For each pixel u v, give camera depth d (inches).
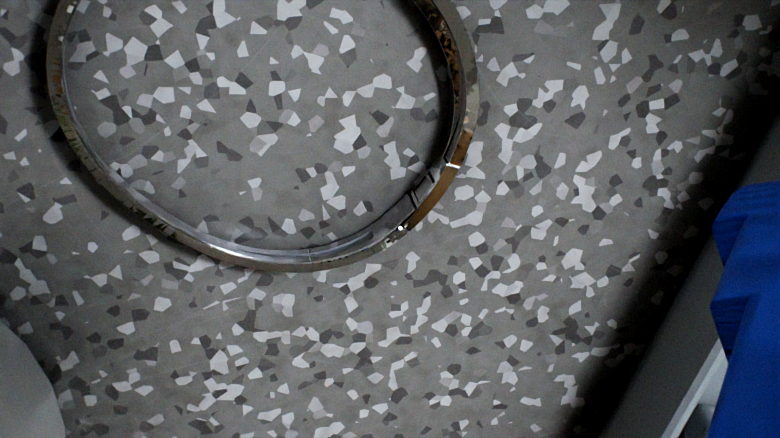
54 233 6.37
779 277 2.25
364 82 6.28
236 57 6.05
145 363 6.95
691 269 7.30
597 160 6.85
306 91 6.24
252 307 6.89
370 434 7.61
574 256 7.19
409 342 7.28
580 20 6.35
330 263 6.61
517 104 6.54
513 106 6.54
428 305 7.15
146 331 6.83
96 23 5.81
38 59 5.84
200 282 6.73
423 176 6.64
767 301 2.19
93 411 7.05
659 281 7.43
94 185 6.27
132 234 6.47
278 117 6.28
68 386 6.92
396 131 6.47
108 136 6.14
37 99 5.95
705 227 7.28
